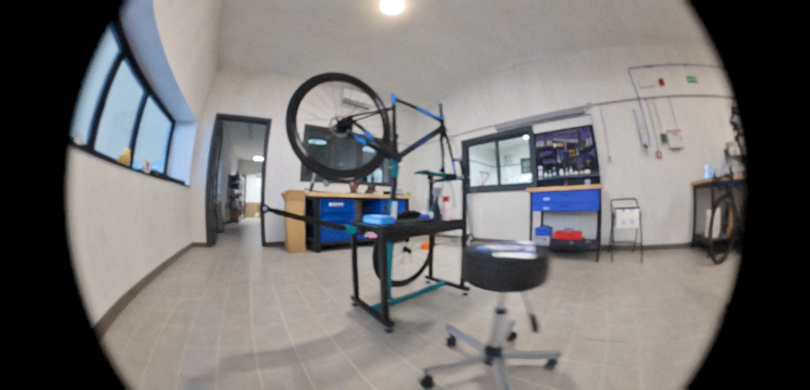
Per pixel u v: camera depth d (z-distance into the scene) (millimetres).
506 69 3247
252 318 889
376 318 1065
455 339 841
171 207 1343
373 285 1709
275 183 3034
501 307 640
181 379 203
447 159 4389
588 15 1334
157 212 997
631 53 1342
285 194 2890
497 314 635
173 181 1372
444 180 1630
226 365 442
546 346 680
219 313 805
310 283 1631
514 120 3183
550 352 533
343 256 2697
